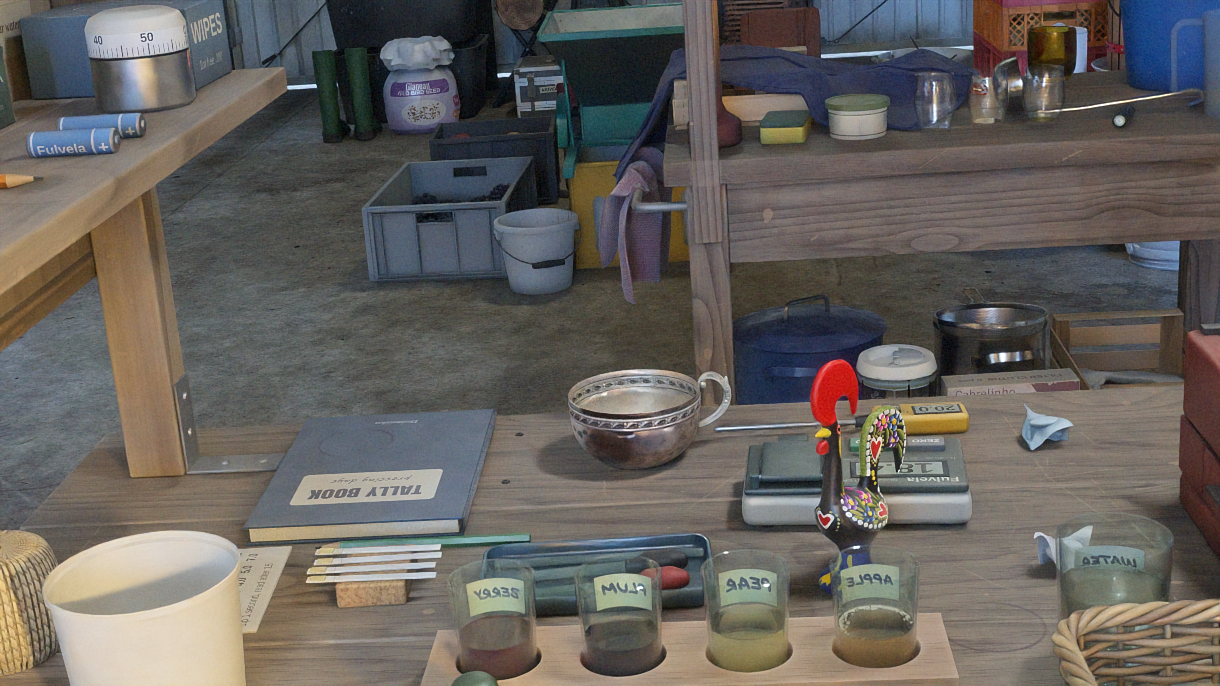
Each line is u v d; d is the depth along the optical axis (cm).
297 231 534.4
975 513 114.8
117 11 104.2
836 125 243.2
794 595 104.9
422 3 695.0
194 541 98.0
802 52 280.8
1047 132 238.7
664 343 399.8
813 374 257.7
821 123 251.9
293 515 118.6
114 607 98.0
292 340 422.2
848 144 240.0
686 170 236.5
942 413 128.6
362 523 116.8
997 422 130.6
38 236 75.8
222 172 634.0
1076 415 130.9
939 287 428.6
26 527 123.8
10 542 103.1
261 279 480.9
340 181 603.8
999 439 127.2
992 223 239.4
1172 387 135.3
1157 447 123.7
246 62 823.6
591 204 463.1
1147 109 249.9
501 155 541.6
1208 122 237.8
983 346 261.2
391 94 678.6
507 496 123.1
